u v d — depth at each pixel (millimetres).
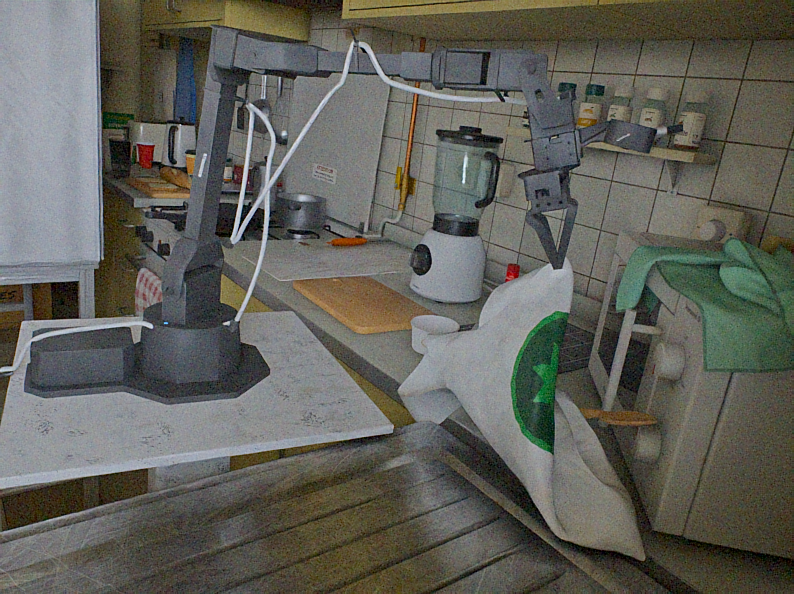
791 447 592
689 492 621
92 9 1371
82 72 1402
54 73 1366
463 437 834
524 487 713
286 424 745
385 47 1905
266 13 2152
